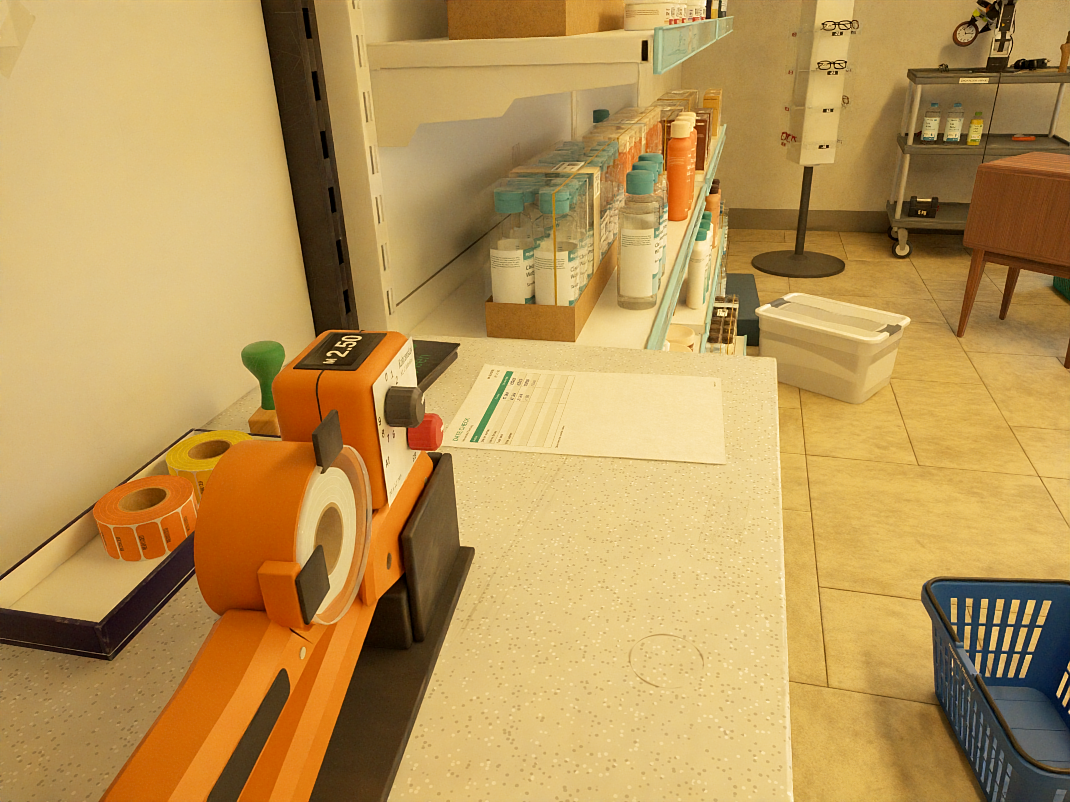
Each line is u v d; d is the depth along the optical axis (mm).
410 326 925
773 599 422
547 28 754
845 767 1361
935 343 3055
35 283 469
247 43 644
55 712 368
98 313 517
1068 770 1083
